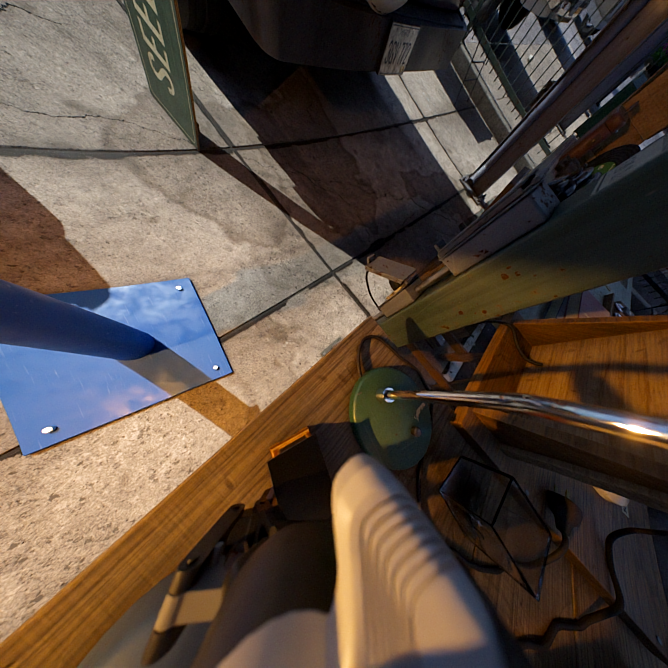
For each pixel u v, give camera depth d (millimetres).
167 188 979
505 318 497
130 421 715
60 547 619
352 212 1471
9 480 618
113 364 728
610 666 334
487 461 340
